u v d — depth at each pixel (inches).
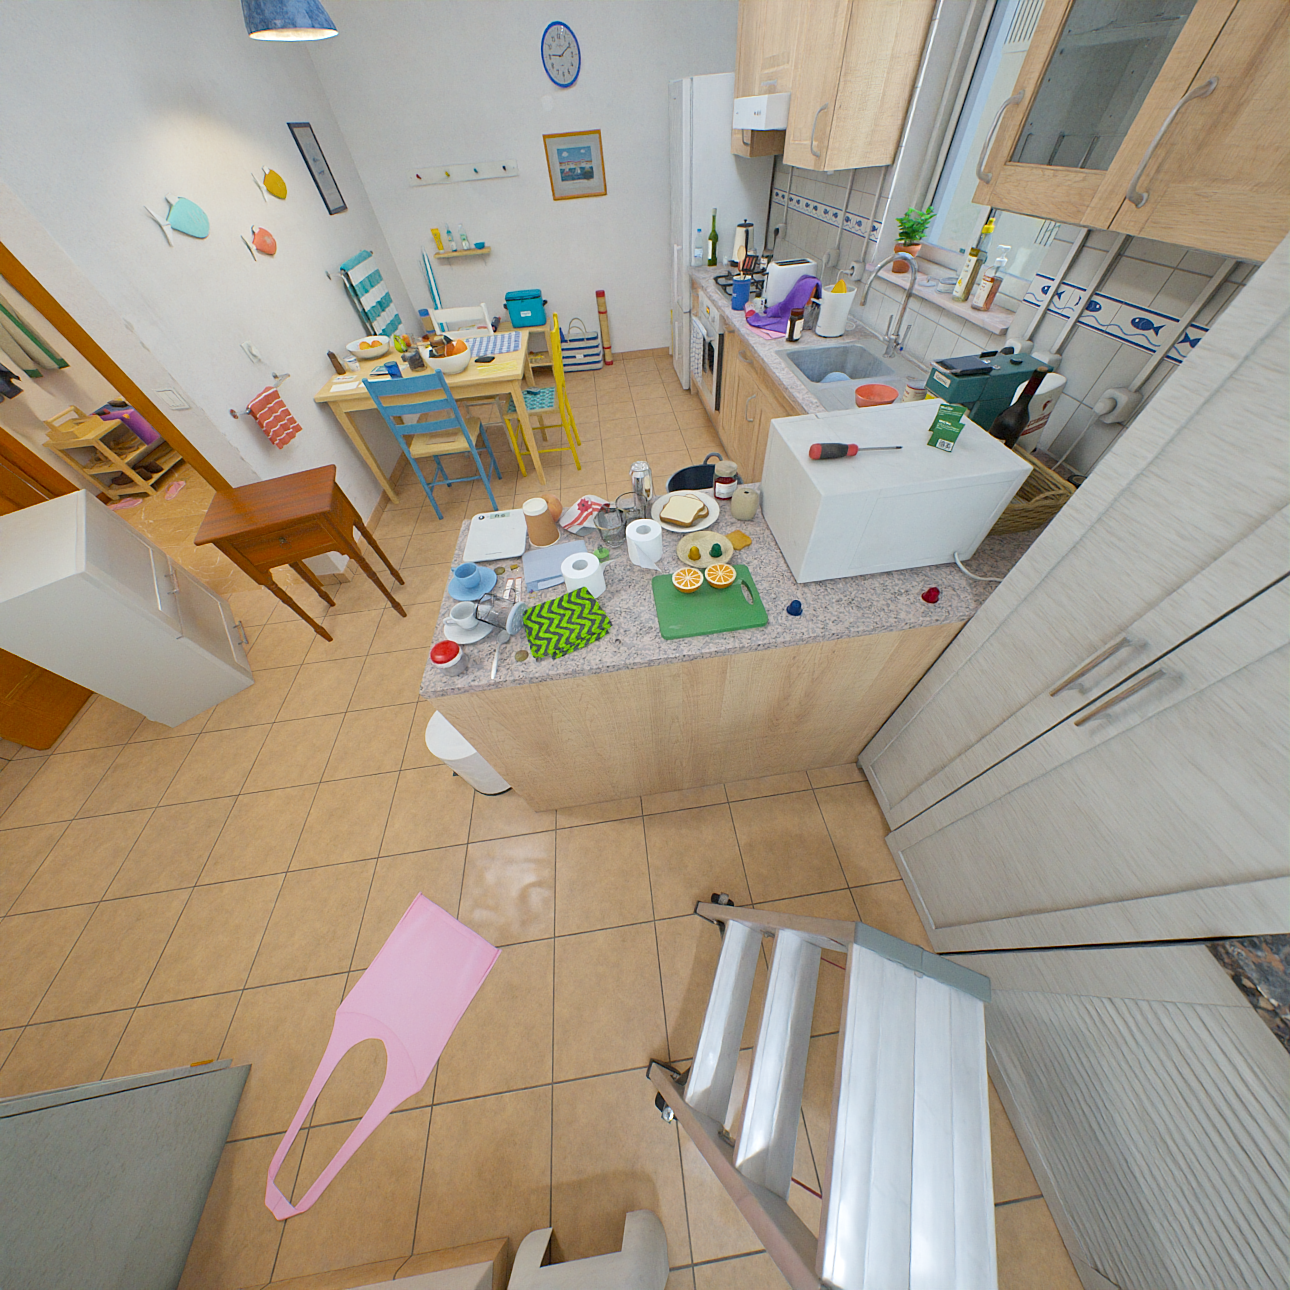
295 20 64.38
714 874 56.94
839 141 67.77
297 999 51.24
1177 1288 28.35
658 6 114.16
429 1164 42.43
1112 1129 31.35
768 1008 32.83
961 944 45.16
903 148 68.49
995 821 38.56
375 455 117.21
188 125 73.66
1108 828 28.80
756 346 80.94
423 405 90.94
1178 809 24.74
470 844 61.16
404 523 112.66
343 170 121.40
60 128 54.98
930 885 49.67
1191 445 22.00
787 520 40.25
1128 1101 30.01
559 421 145.31
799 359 79.30
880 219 75.67
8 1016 51.87
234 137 83.44
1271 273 18.45
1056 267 48.42
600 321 163.63
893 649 40.44
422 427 94.63
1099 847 29.58
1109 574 26.59
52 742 75.69
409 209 136.88
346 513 78.07
